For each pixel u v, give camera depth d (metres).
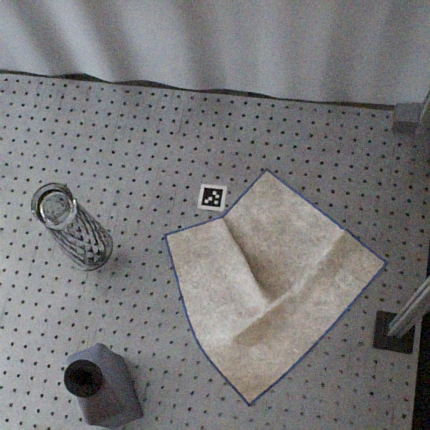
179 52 1.162
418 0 0.930
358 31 1.019
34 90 1.331
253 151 1.219
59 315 1.188
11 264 1.231
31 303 1.203
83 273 1.203
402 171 1.164
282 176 1.196
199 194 1.212
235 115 1.245
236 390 1.100
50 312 1.192
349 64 1.105
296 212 1.171
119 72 1.274
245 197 1.194
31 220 1.261
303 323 1.114
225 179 1.212
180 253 1.183
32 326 1.190
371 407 1.061
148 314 1.163
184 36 1.113
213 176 1.217
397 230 1.136
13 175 1.283
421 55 1.044
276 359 1.104
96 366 0.943
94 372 0.933
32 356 1.174
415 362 1.070
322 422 1.067
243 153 1.221
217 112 1.256
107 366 0.992
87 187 1.251
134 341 1.153
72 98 1.312
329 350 1.097
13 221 1.255
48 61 1.287
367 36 1.026
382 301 1.118
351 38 1.038
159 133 1.260
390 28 0.998
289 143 1.212
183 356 1.132
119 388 0.996
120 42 1.183
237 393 1.098
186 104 1.268
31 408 1.148
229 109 1.251
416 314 0.917
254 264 1.156
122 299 1.178
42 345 1.177
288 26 1.035
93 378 0.931
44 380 1.160
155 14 1.075
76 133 1.288
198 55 1.163
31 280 1.215
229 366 1.113
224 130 1.240
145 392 1.125
